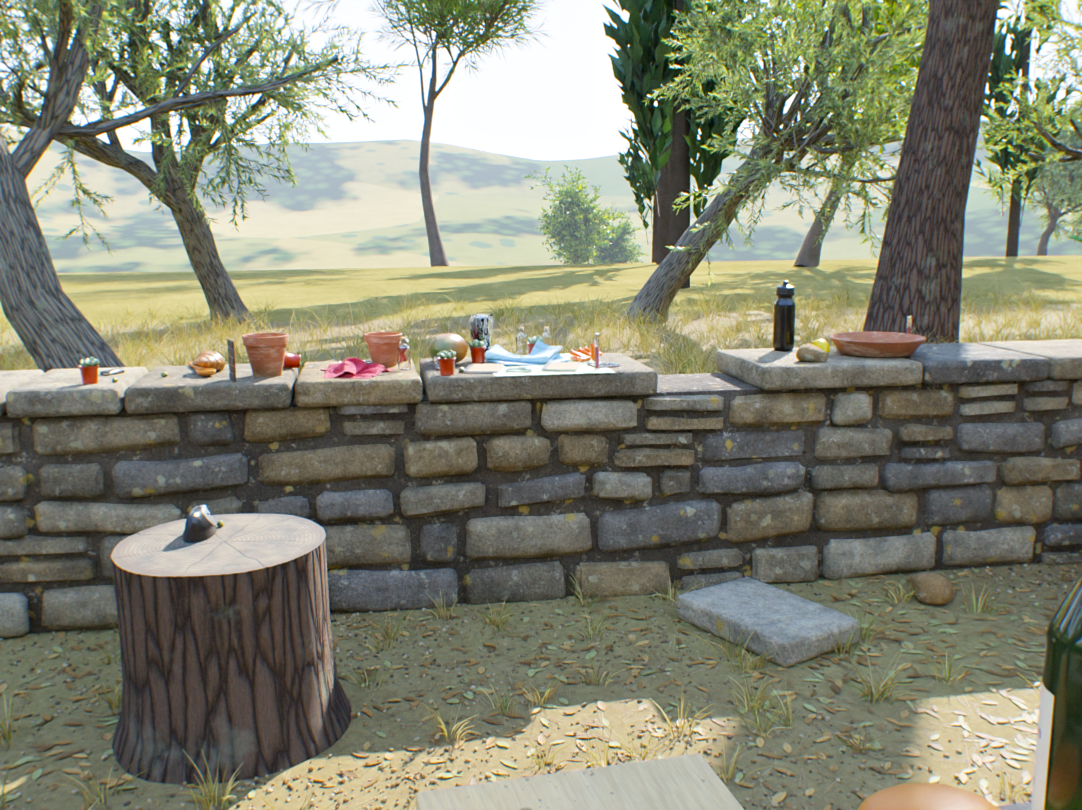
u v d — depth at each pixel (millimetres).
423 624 3040
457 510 3130
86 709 2526
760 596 3051
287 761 2256
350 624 3046
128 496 2949
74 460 2932
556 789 642
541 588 3222
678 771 662
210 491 3014
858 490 3371
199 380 3007
